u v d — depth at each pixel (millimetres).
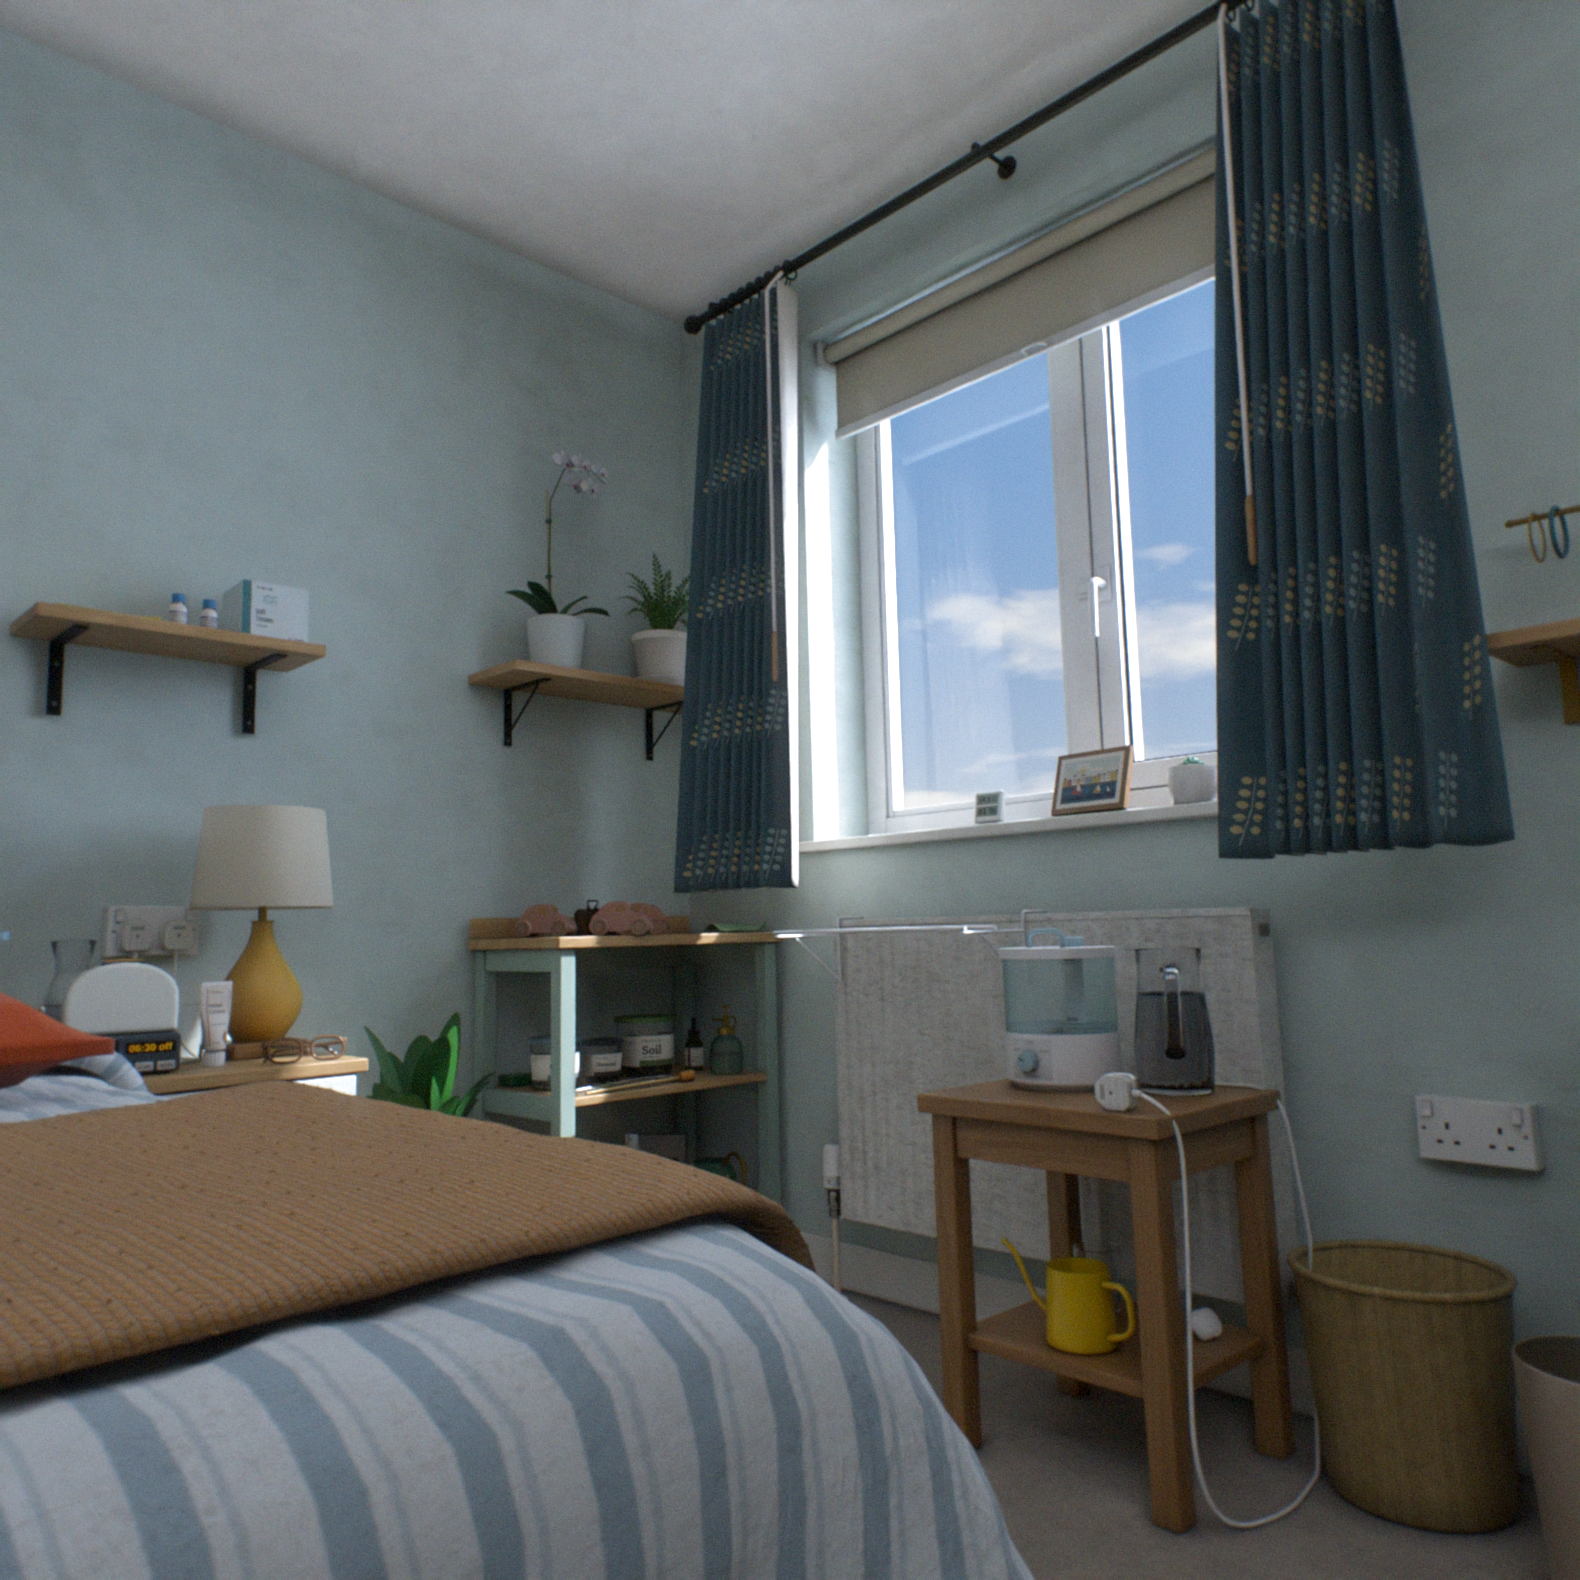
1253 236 1909
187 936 2161
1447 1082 1769
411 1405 371
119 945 2099
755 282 2803
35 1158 681
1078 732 2461
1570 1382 1301
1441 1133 1740
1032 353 2482
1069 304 2435
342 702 2465
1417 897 1814
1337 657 1736
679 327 3224
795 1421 432
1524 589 1743
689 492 3149
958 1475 471
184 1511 319
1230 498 1895
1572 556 1704
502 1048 2632
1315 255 1831
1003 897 2348
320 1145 695
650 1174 590
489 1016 2556
